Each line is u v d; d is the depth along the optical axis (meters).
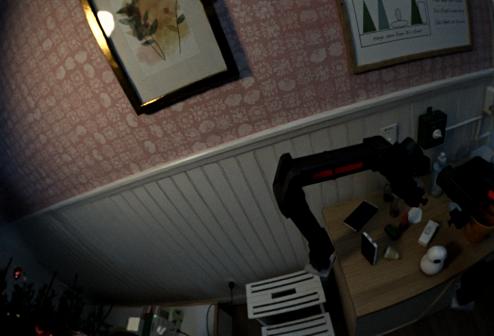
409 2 0.488
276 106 0.695
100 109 0.662
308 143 0.772
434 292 0.623
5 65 0.499
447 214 0.667
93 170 0.802
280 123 0.729
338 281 1.036
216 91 0.660
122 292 1.477
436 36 0.539
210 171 0.823
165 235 1.033
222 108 0.692
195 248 1.097
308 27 0.560
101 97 0.639
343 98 0.684
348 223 0.809
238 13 0.535
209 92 0.660
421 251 0.617
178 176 0.831
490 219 0.505
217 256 1.143
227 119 0.714
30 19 0.437
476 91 0.648
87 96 0.631
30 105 0.615
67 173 0.805
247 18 0.544
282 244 1.101
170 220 0.973
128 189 0.860
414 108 0.701
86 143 0.731
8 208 0.943
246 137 0.742
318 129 0.743
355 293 0.609
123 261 1.188
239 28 0.558
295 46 0.591
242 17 0.542
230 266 1.207
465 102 0.680
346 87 0.663
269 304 1.035
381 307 0.540
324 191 0.905
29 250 1.215
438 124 0.669
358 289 0.616
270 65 0.622
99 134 0.714
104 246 1.099
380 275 0.621
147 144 0.750
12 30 0.432
